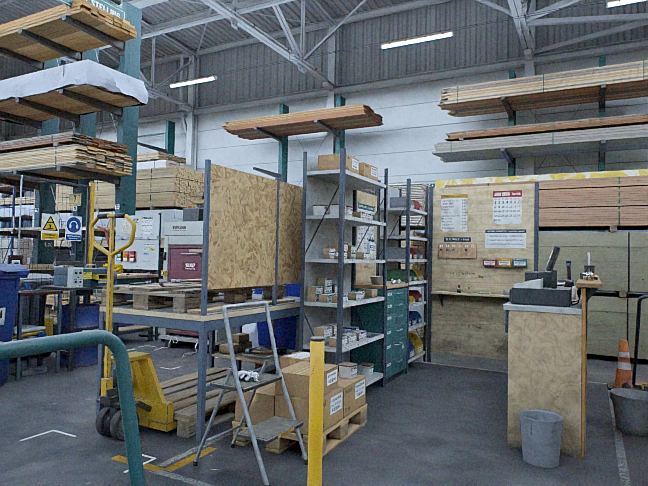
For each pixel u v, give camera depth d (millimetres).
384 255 4690
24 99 7509
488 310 5518
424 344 5837
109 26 7346
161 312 3395
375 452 3090
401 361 5060
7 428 3380
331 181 4336
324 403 3045
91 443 3144
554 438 2910
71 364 5038
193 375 4356
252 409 3143
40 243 8754
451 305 5705
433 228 5833
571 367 3094
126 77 7339
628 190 5996
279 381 3106
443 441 3299
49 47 7919
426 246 5867
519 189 5415
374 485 2642
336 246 4234
